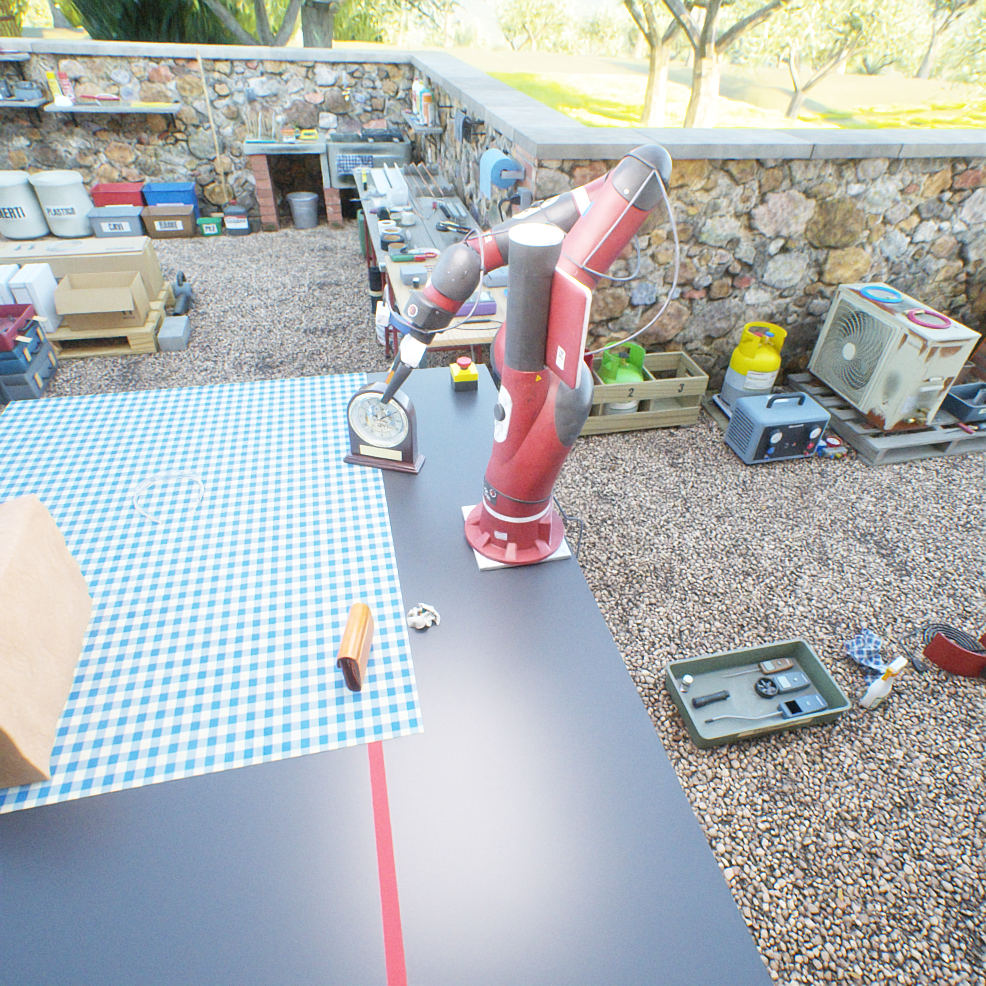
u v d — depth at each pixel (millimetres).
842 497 2940
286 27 7058
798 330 3534
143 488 1398
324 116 5526
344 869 820
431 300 1263
